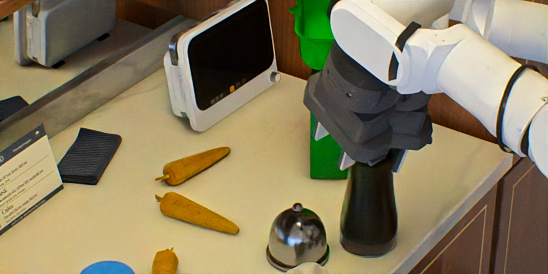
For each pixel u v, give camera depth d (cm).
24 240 170.7
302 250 162.2
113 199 178.6
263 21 199.2
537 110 113.8
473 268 195.3
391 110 137.3
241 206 176.8
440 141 190.4
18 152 173.4
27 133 187.6
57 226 173.3
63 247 169.2
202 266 165.4
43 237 171.2
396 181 181.5
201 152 184.7
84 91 195.8
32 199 176.1
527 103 114.4
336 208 176.1
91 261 166.6
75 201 178.3
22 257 167.5
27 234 171.8
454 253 186.4
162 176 180.0
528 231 212.5
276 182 181.7
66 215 175.5
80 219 174.6
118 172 184.4
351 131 138.2
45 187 178.1
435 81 121.0
